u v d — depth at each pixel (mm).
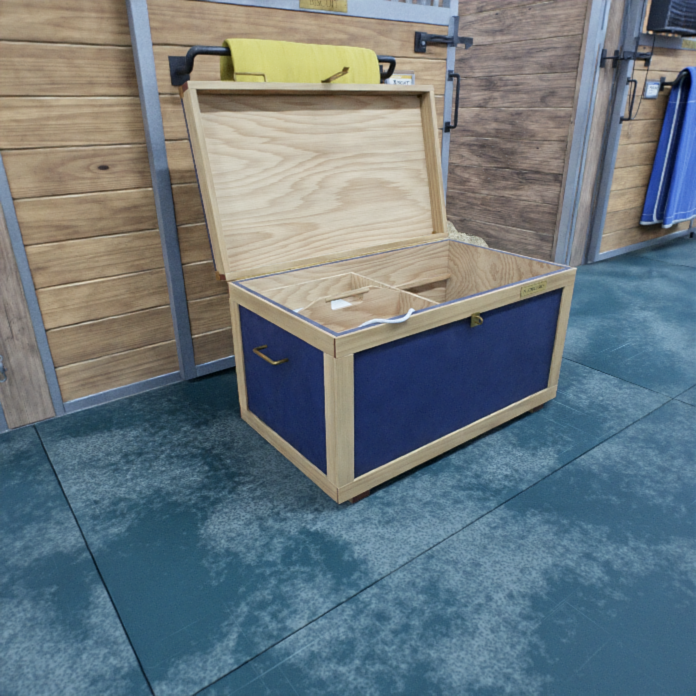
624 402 1926
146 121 1691
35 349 1757
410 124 2016
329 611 1147
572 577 1218
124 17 1621
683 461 1608
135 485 1526
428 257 2044
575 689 985
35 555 1290
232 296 1603
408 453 1516
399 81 2179
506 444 1694
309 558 1275
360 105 1881
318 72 1806
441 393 1520
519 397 1774
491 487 1505
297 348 1382
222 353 2106
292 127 1742
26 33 1497
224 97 1605
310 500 1462
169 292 1930
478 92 3687
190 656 1050
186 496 1481
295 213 1782
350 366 1268
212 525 1378
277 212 1744
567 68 3168
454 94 3848
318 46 1812
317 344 1282
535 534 1340
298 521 1388
